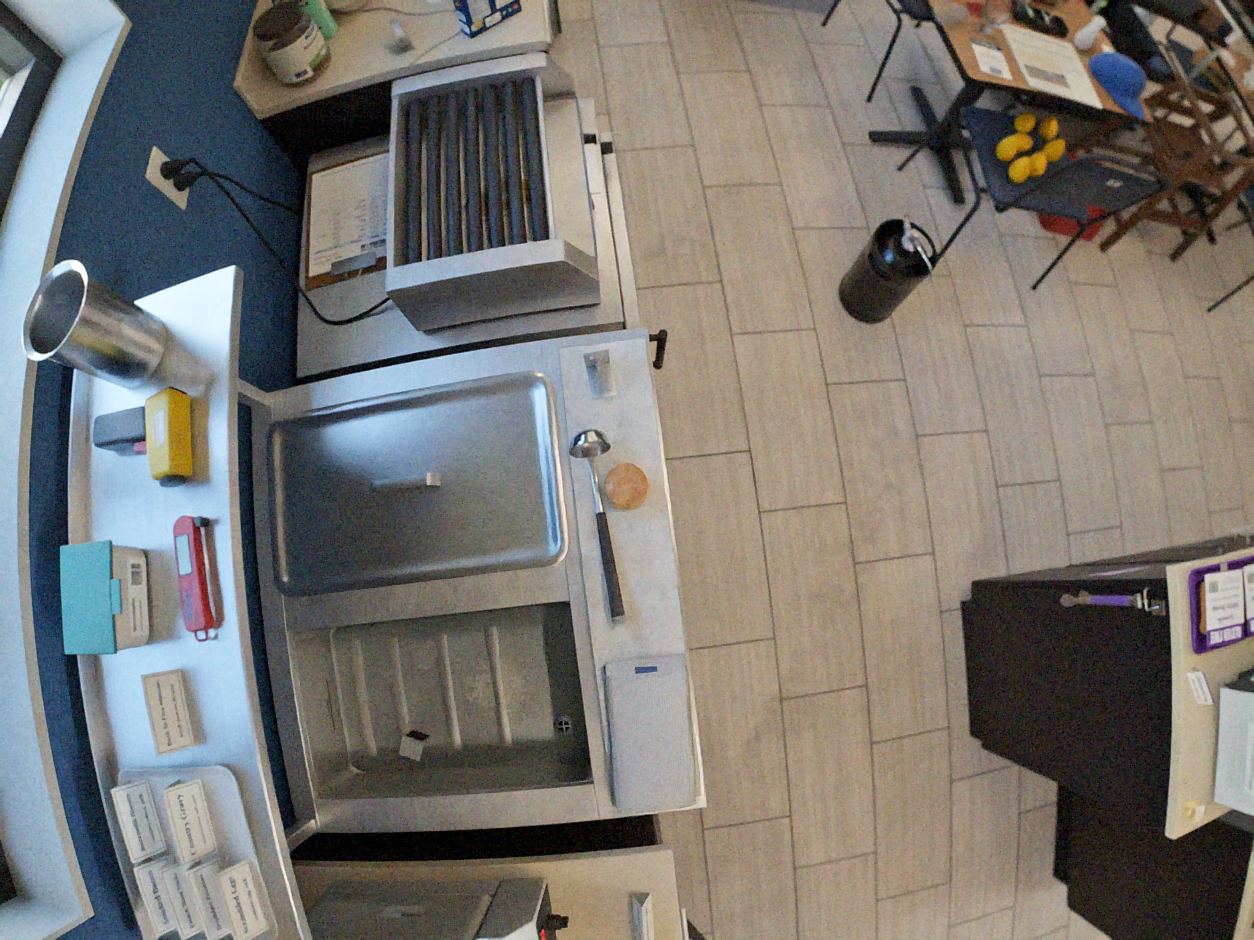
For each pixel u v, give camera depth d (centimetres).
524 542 95.7
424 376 97.0
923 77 192.7
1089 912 156.6
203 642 55.6
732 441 187.1
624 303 118.5
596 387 95.3
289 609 95.7
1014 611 151.9
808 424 187.2
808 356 188.0
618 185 119.5
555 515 95.5
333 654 111.4
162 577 55.8
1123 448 186.9
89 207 55.8
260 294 105.1
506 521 95.9
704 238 189.6
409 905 79.0
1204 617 88.2
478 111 93.6
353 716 111.1
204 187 82.7
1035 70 114.6
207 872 52.2
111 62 51.7
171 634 55.6
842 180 190.5
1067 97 114.7
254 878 54.1
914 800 182.8
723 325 188.4
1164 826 92.4
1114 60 106.7
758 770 183.4
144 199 67.3
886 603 185.2
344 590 95.1
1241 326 189.0
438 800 94.5
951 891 181.4
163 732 51.8
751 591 185.4
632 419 95.4
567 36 193.4
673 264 189.3
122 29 51.2
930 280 151.2
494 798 94.5
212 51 76.3
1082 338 188.4
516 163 91.7
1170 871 121.3
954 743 183.4
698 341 188.3
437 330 106.9
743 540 186.0
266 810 54.9
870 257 159.7
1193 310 189.1
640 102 191.9
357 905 78.6
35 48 44.2
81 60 50.8
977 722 177.9
